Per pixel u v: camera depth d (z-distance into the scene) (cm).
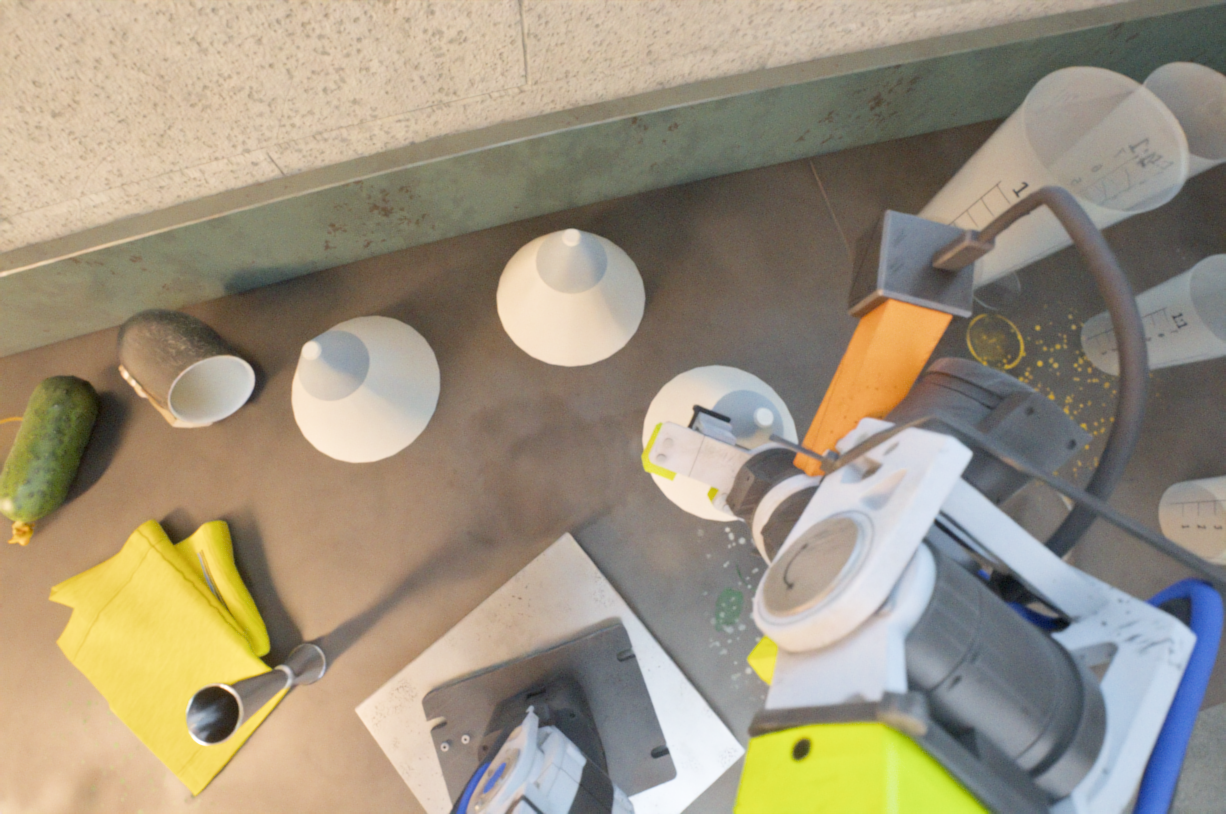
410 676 36.1
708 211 45.7
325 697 37.5
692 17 33.0
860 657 9.9
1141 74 46.0
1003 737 9.4
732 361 42.7
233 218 35.5
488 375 42.6
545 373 42.6
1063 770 9.1
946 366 17.0
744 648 38.1
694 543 39.7
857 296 19.1
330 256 43.0
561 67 34.5
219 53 27.3
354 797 36.1
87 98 27.5
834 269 44.5
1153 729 9.7
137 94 28.1
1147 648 10.5
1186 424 41.4
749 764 9.9
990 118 47.4
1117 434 12.0
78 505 40.6
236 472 41.1
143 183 34.4
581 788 21.4
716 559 39.4
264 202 35.0
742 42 36.0
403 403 39.3
